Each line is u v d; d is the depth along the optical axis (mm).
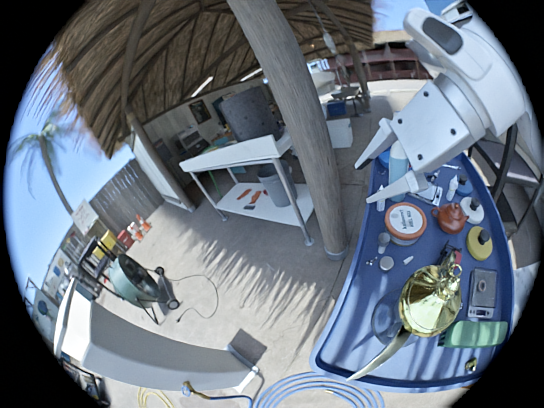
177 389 226
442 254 220
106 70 616
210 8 1748
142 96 2710
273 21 320
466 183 280
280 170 955
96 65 428
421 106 88
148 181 3810
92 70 417
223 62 4260
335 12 1666
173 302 1188
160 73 2626
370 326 219
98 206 2505
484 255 122
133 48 640
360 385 102
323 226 935
